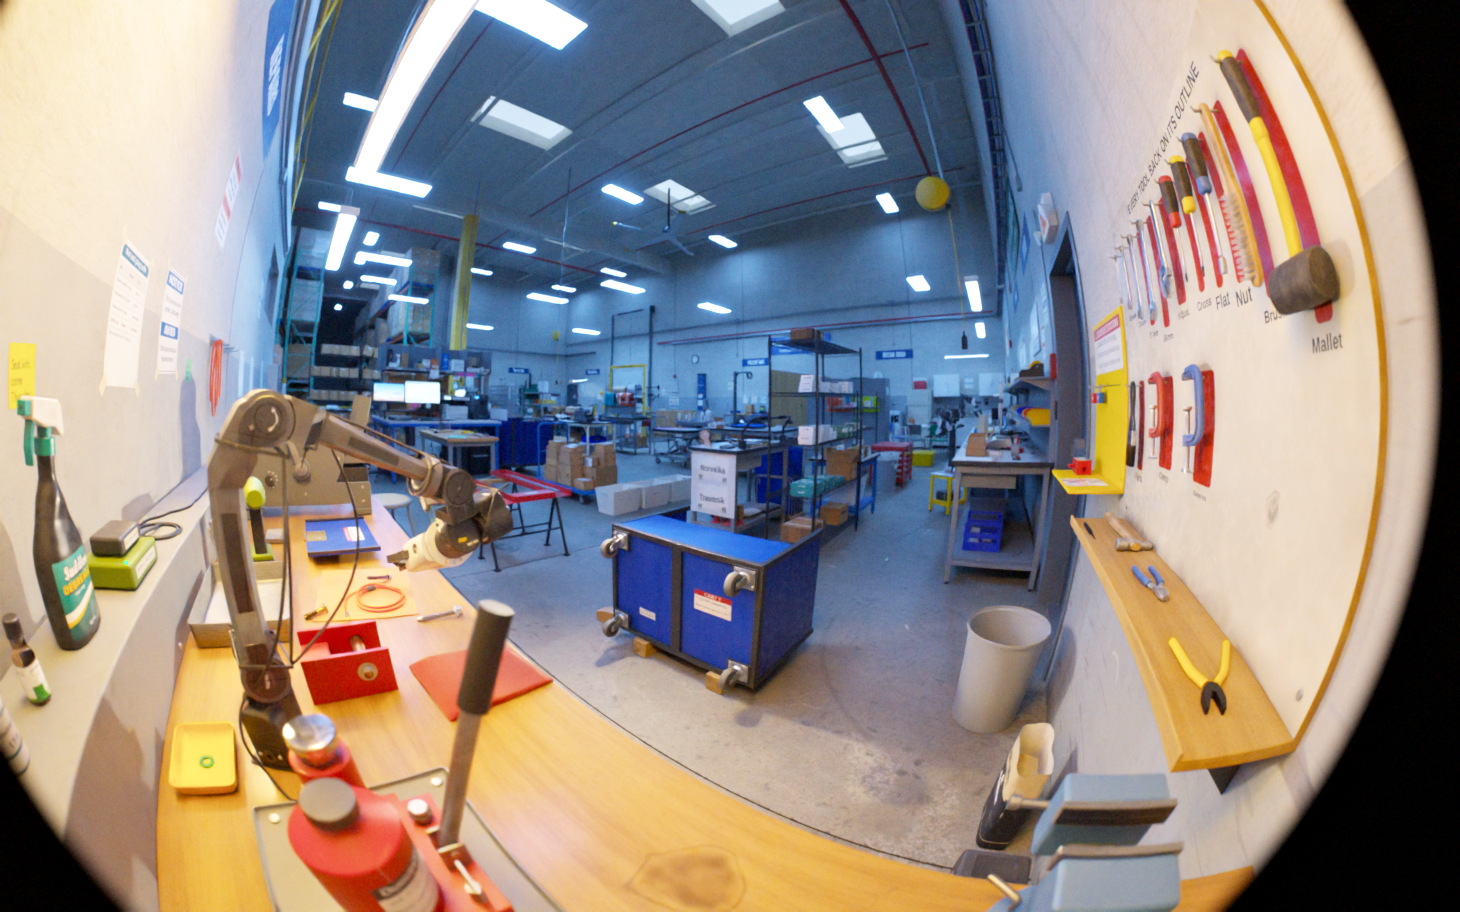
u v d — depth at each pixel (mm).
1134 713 347
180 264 638
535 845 230
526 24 2498
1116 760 317
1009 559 2240
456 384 11080
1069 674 872
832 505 3901
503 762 343
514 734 397
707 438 3954
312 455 1097
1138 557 503
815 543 1936
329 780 127
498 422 6787
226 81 565
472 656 225
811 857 215
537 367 21948
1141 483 636
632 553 2048
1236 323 252
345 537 902
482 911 121
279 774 194
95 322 259
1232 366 270
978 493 3343
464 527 538
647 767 363
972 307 3759
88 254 210
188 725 161
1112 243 825
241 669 217
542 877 191
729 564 1664
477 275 19390
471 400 6939
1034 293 2816
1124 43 364
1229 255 247
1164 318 519
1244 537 194
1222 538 251
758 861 220
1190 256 371
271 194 1876
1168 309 495
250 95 815
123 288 345
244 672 218
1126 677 454
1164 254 446
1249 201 170
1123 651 523
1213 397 329
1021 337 4386
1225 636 168
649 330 18851
